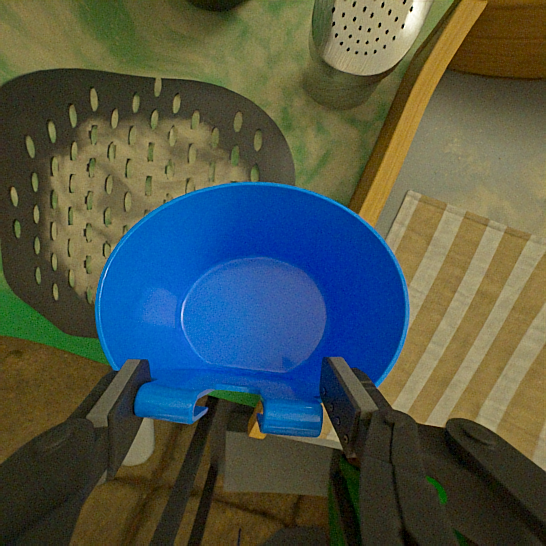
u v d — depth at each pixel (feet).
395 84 0.969
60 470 0.205
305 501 4.092
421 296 1.039
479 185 0.982
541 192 0.985
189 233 0.629
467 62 0.892
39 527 0.170
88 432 0.229
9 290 1.082
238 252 0.770
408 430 0.242
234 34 0.943
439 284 1.032
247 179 1.009
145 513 4.080
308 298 0.755
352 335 0.612
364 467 0.188
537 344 1.072
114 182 1.008
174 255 0.642
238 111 0.977
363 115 0.988
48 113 0.969
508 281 1.032
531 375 1.092
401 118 0.809
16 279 1.062
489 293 1.039
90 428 0.233
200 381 0.421
